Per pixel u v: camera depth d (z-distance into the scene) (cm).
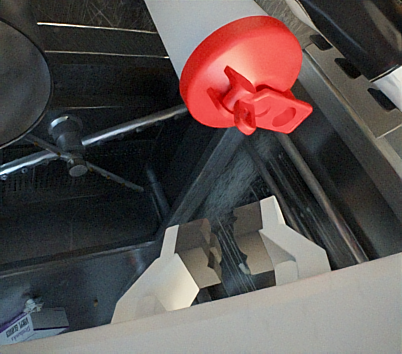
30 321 99.7
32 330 98.6
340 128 54.4
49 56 42.6
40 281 90.3
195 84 27.3
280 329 7.4
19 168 69.4
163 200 104.1
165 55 49.2
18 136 23.1
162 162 99.7
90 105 73.0
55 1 37.1
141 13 42.5
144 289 11.3
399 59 33.1
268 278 75.0
